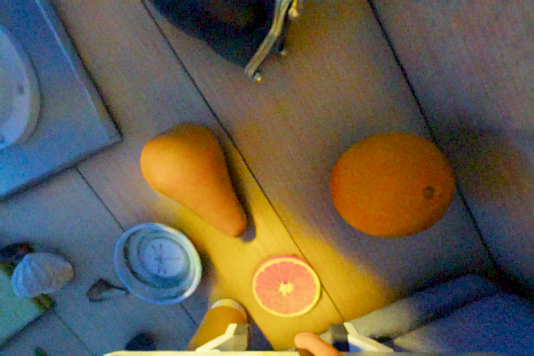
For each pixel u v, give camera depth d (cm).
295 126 20.5
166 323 27.1
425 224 13.5
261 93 20.1
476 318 16.9
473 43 12.3
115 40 20.2
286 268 23.2
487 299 17.6
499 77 12.0
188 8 13.0
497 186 16.3
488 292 19.2
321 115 20.0
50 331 29.2
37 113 20.4
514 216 16.3
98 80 21.1
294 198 22.0
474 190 18.8
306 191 21.8
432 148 13.4
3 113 19.4
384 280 23.2
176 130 16.2
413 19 15.1
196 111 21.0
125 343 27.3
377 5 17.5
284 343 26.2
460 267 22.1
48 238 25.8
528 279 18.7
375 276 23.2
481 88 13.3
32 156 21.8
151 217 24.0
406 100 19.1
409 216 13.1
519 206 15.4
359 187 14.2
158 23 19.6
